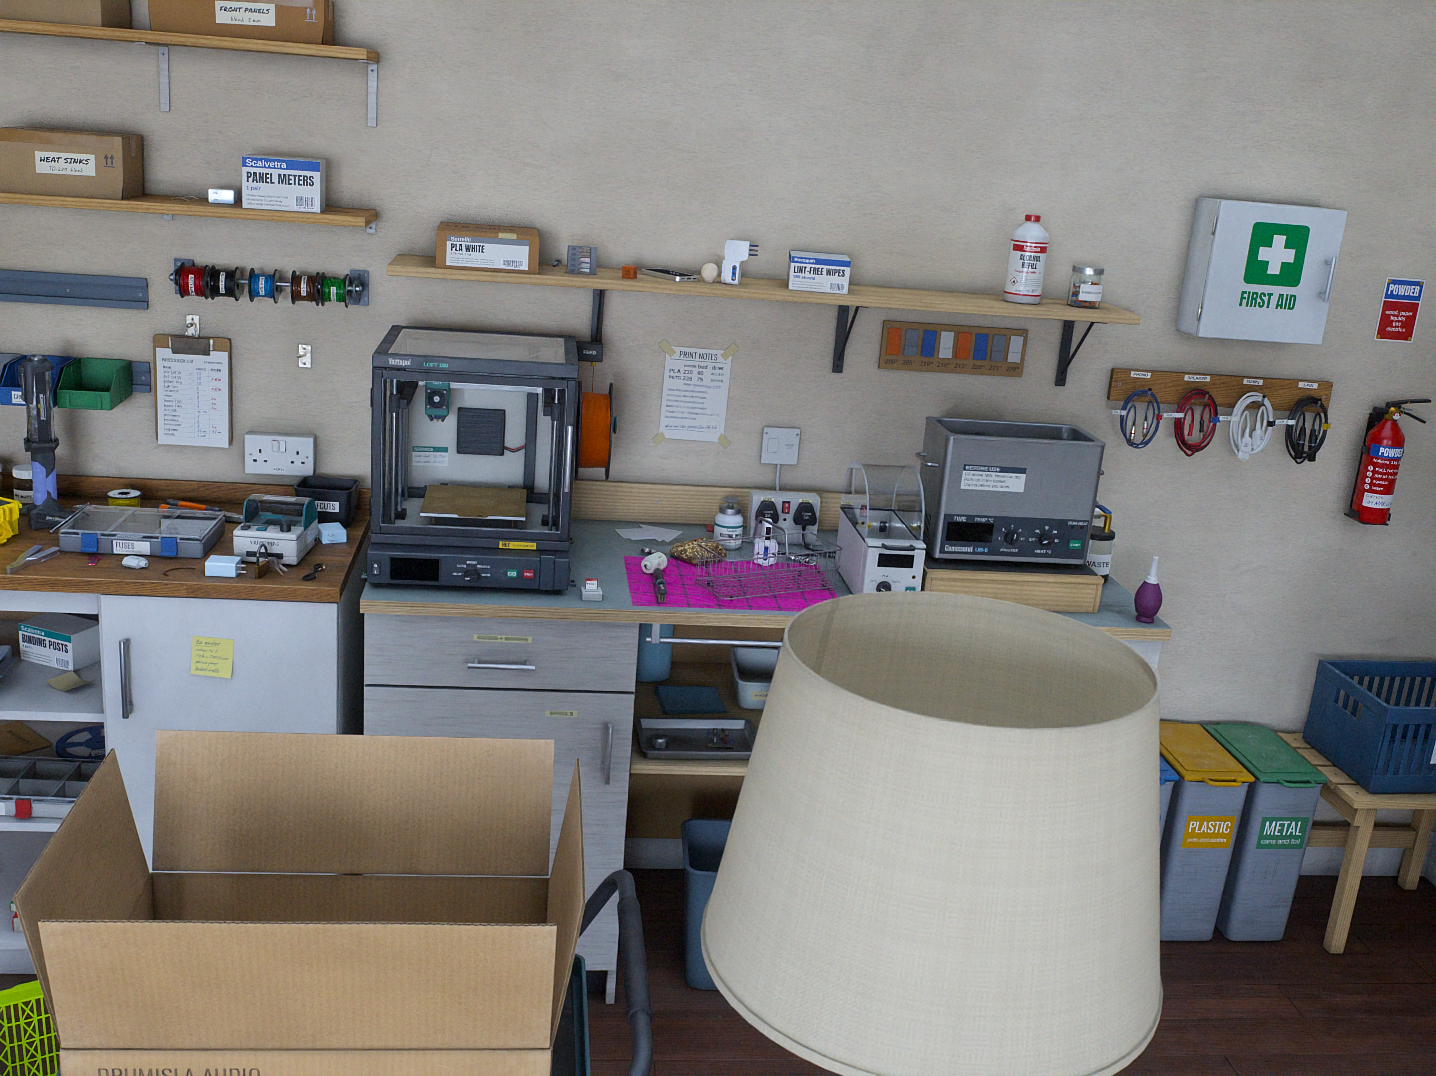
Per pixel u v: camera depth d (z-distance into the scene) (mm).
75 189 2786
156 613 2684
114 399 2957
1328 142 3238
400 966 1342
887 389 3291
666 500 3286
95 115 2924
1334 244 3182
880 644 1144
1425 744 3625
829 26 3039
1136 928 954
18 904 1314
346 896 1706
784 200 3137
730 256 3008
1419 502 3534
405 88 2978
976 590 2876
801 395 3271
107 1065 1365
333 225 3043
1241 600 3556
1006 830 891
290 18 2743
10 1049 2720
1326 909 3638
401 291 3100
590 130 3046
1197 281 3223
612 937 2949
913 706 1177
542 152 3048
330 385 3142
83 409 3095
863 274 3205
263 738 1681
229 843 1678
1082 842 906
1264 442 3370
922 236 3195
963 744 885
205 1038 1365
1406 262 3345
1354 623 3613
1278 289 3198
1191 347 3345
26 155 2754
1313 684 3652
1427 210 3313
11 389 2899
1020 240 3075
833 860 926
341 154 3002
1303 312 3221
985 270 3235
